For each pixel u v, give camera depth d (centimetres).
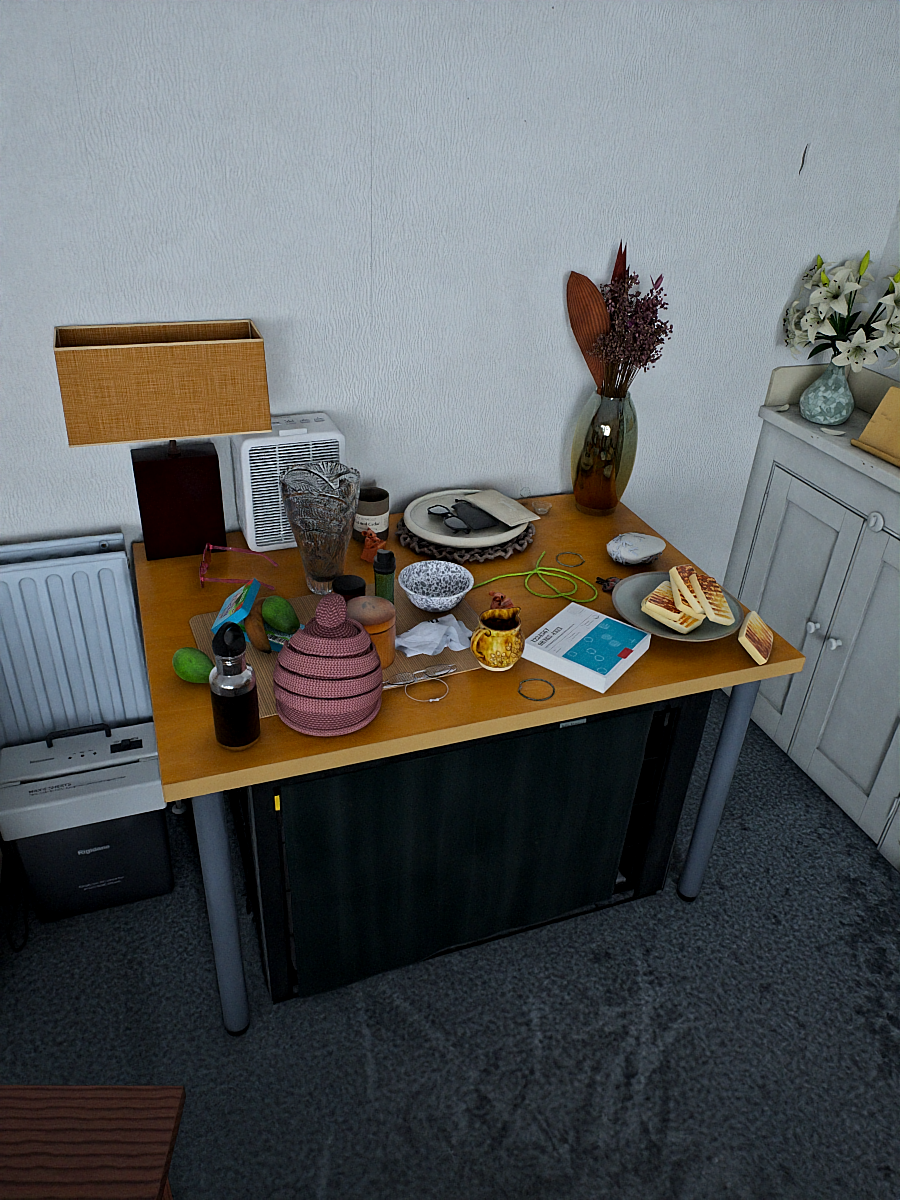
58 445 181.3
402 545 198.5
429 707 149.9
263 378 172.1
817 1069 175.0
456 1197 151.9
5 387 172.2
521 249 194.3
